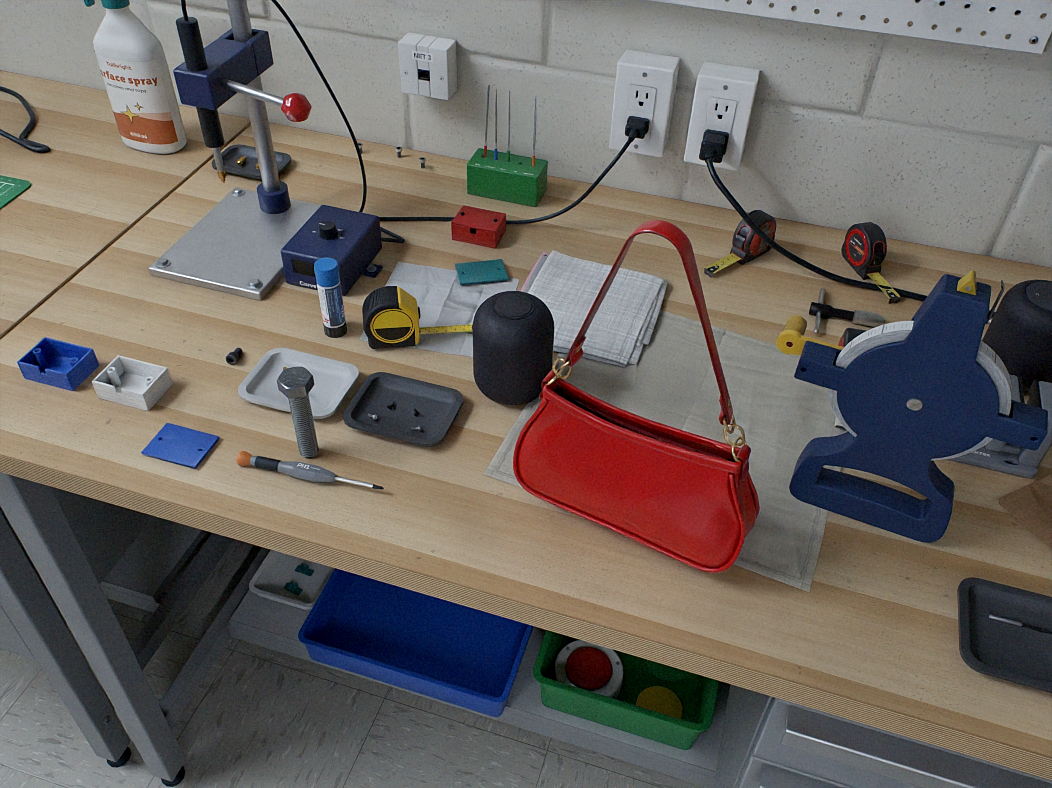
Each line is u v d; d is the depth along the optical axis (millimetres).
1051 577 832
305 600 1583
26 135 1355
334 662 1479
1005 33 1006
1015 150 1106
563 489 839
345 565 843
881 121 1134
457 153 1347
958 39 1024
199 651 1531
